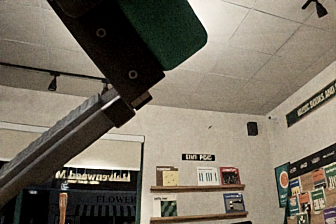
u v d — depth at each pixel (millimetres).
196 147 4152
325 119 3697
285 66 3685
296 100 4340
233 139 4534
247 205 4062
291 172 3950
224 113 4704
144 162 3662
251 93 4241
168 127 4093
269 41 3164
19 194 2754
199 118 4426
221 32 2916
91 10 99
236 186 4053
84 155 3340
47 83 3269
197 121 4382
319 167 3466
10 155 2861
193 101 4223
